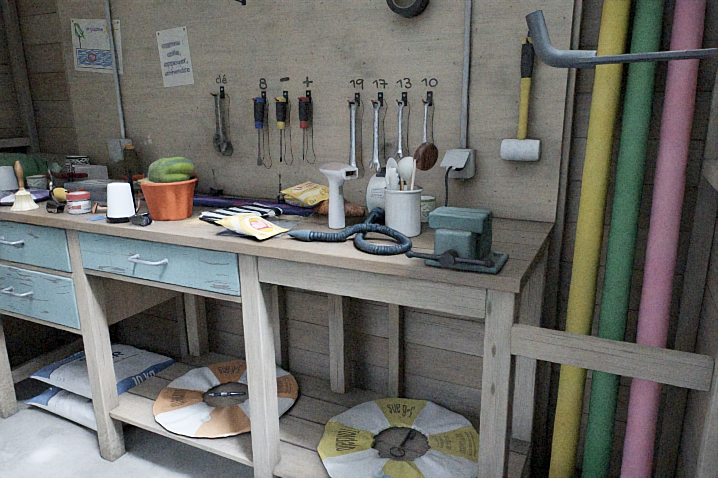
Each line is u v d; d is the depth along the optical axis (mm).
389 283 1190
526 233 1386
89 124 2244
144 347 2528
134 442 1942
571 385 1380
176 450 1894
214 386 1934
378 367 1960
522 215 1535
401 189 1343
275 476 1528
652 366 961
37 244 1725
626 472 1299
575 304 1369
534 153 1417
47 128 2469
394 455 1545
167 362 2157
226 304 2226
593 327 1585
